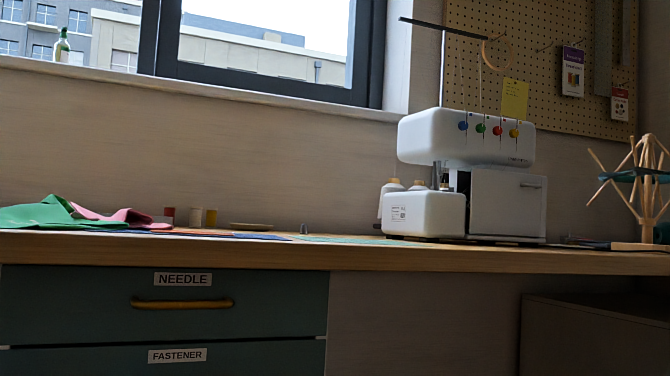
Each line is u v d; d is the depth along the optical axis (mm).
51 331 594
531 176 1072
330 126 1392
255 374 683
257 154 1312
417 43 1508
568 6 1714
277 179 1329
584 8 1742
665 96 1763
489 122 1073
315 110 1353
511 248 928
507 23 1611
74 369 602
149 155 1212
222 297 670
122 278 626
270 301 695
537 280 1644
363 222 1418
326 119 1388
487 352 1558
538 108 1645
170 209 1090
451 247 806
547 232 1668
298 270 712
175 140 1236
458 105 1527
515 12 1626
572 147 1725
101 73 1152
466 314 1535
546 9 1676
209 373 660
